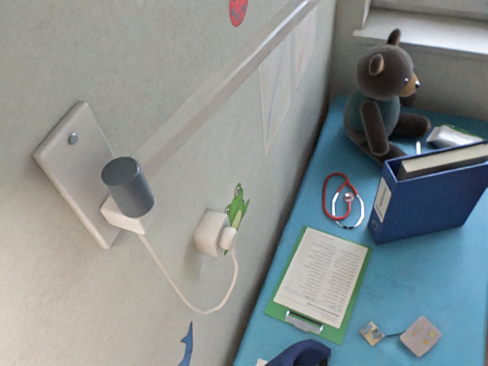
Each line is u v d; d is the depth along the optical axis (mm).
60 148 347
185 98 561
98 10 365
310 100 1405
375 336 1054
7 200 322
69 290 423
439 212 1163
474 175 1042
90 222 411
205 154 672
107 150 408
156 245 585
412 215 1147
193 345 852
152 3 438
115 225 432
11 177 321
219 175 755
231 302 1061
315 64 1339
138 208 391
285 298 1180
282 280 1215
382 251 1240
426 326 1072
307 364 1047
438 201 1112
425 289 1155
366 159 1463
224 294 980
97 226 423
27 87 314
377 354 1064
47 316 400
